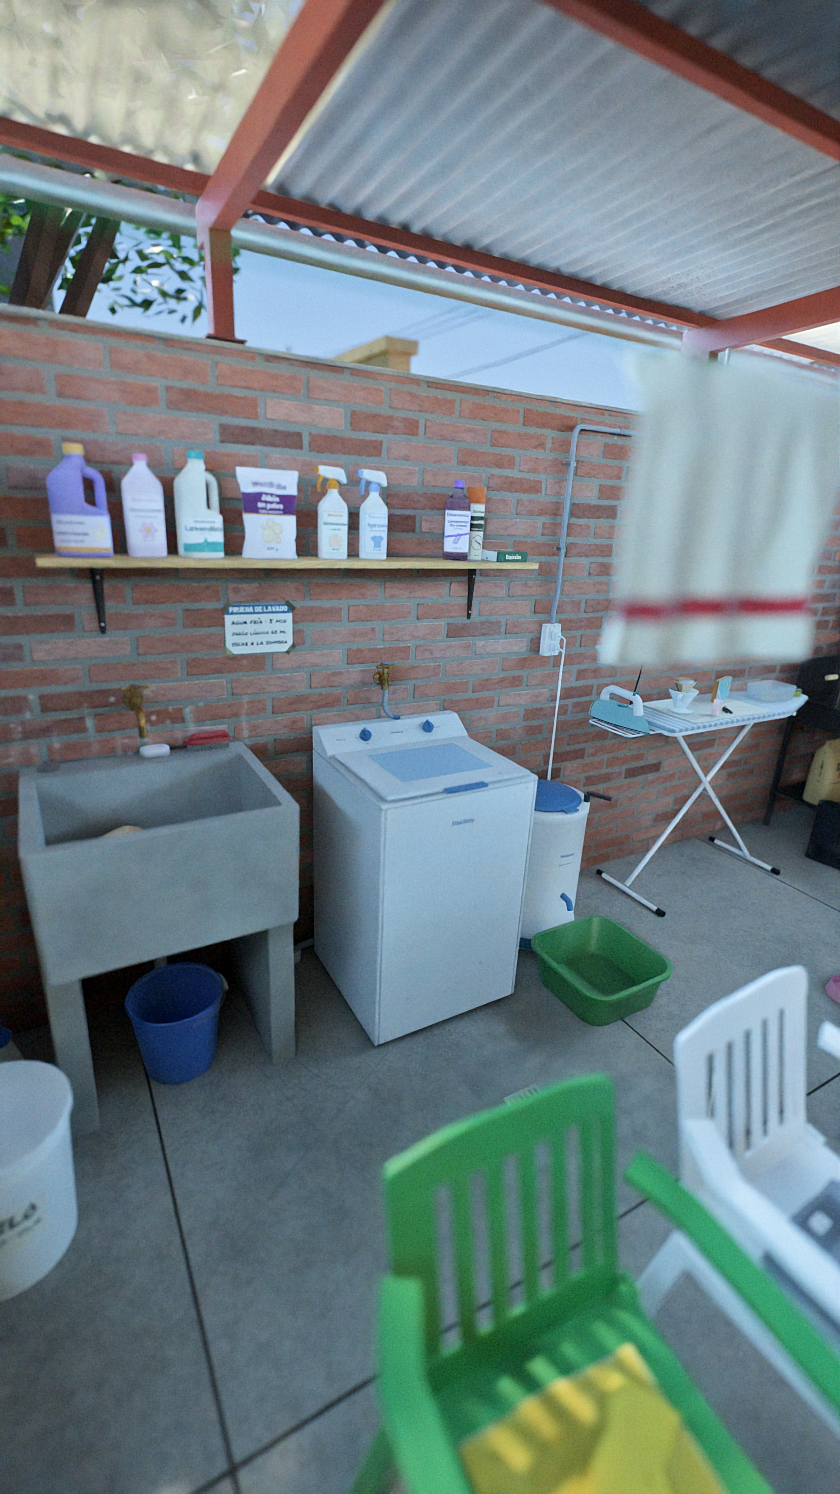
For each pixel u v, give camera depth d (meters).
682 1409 0.958
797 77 1.350
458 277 2.302
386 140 1.601
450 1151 0.920
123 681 1.918
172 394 1.757
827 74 1.326
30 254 3.294
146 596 1.876
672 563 0.649
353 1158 1.738
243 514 1.850
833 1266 0.931
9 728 1.806
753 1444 1.236
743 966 2.578
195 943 1.667
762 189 1.758
